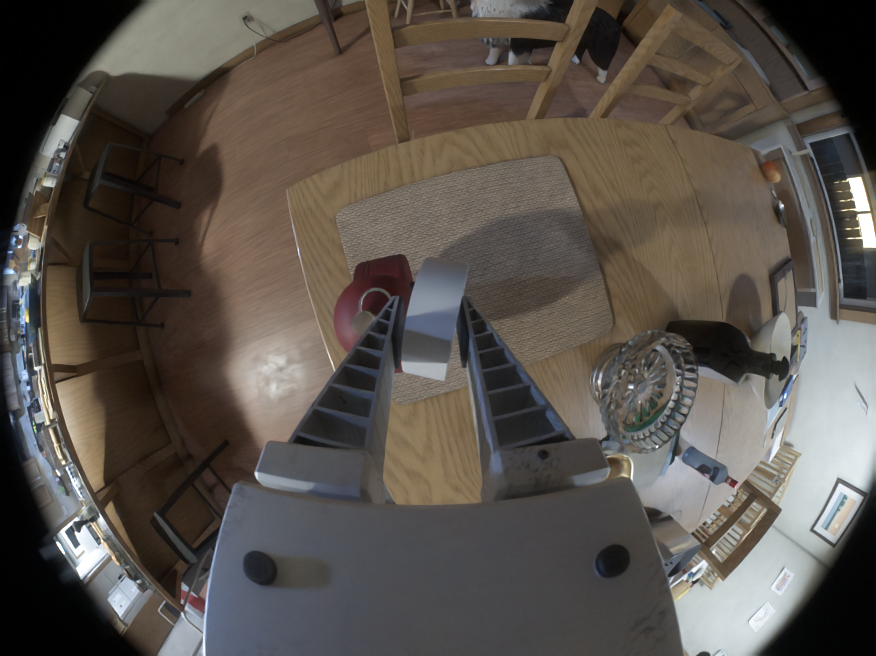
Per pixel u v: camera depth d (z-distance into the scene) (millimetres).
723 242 354
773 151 504
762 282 374
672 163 333
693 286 356
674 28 163
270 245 1021
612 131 323
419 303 107
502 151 319
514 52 774
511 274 331
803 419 736
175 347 1020
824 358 548
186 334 1021
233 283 1022
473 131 314
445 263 119
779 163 586
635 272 346
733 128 744
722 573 302
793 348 408
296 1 566
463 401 347
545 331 341
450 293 108
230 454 1095
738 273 363
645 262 345
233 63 803
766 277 374
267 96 919
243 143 946
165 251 961
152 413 895
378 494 60
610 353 346
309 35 871
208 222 977
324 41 893
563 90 1018
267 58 868
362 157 309
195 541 758
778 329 330
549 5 476
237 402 1074
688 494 409
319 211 313
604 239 338
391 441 347
